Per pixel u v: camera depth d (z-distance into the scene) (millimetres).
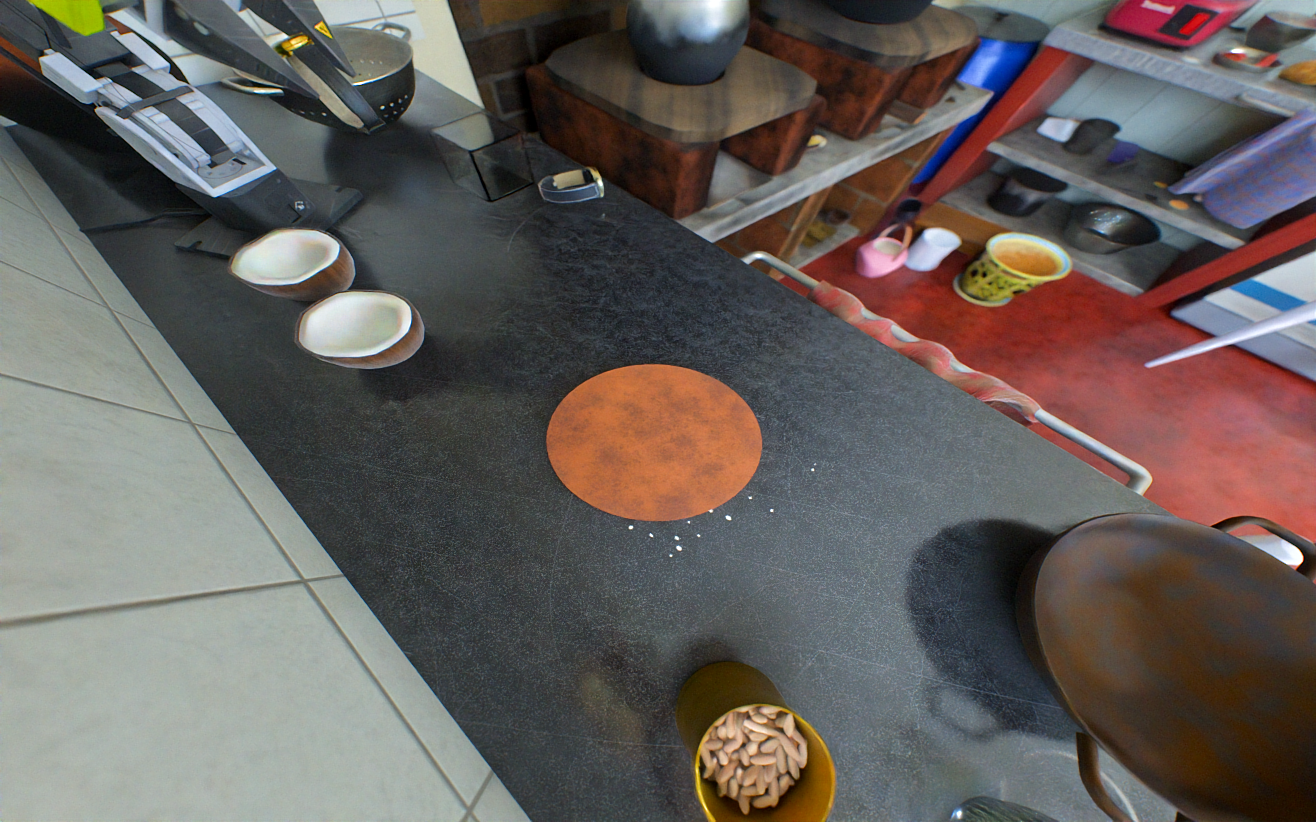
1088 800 260
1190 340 1577
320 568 290
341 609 271
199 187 399
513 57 853
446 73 813
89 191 499
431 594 301
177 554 212
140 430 267
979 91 1237
